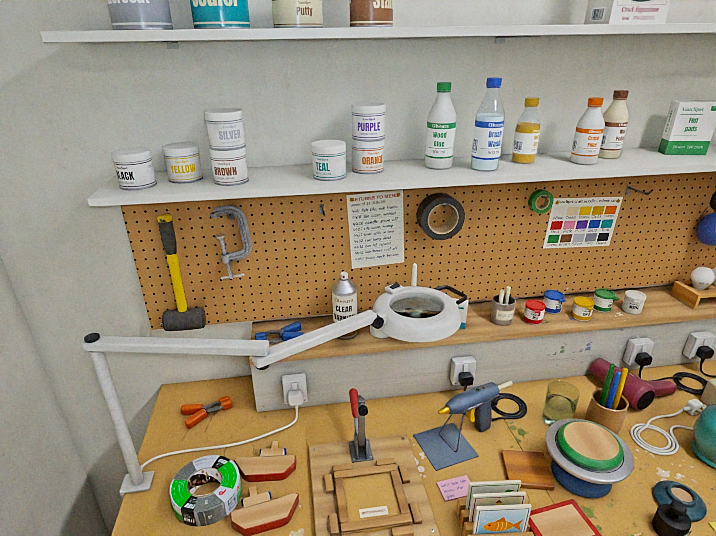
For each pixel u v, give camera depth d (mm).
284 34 863
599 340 1358
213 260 1224
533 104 1091
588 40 1142
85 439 1455
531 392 1348
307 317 1371
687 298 1396
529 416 1264
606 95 1210
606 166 1114
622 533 964
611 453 1009
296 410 1246
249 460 1113
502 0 1074
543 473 1082
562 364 1379
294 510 1016
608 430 1069
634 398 1244
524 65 1146
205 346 881
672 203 1353
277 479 1088
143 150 991
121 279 1239
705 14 1155
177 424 1255
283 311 1323
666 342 1401
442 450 1160
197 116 1089
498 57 1129
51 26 970
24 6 949
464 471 1107
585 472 993
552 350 1349
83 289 1236
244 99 1087
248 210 1178
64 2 956
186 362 1384
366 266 1296
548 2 1090
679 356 1436
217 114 944
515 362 1348
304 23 901
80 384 1364
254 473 1080
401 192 1214
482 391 1140
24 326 1242
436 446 1172
